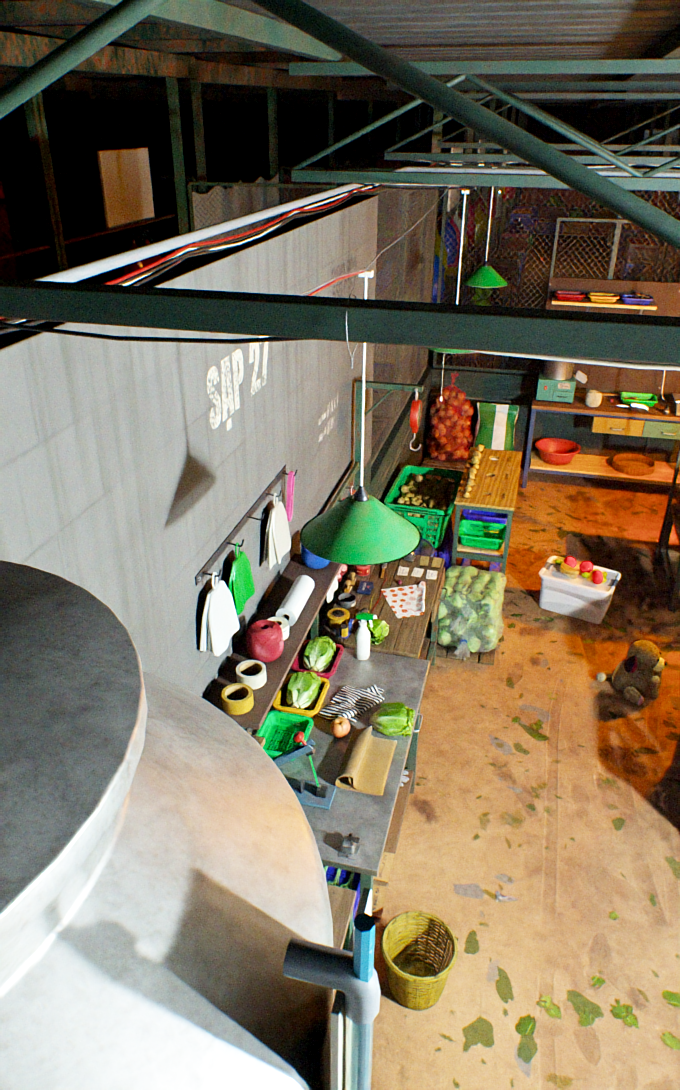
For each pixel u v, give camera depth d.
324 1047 0.547
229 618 2.544
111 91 9.654
